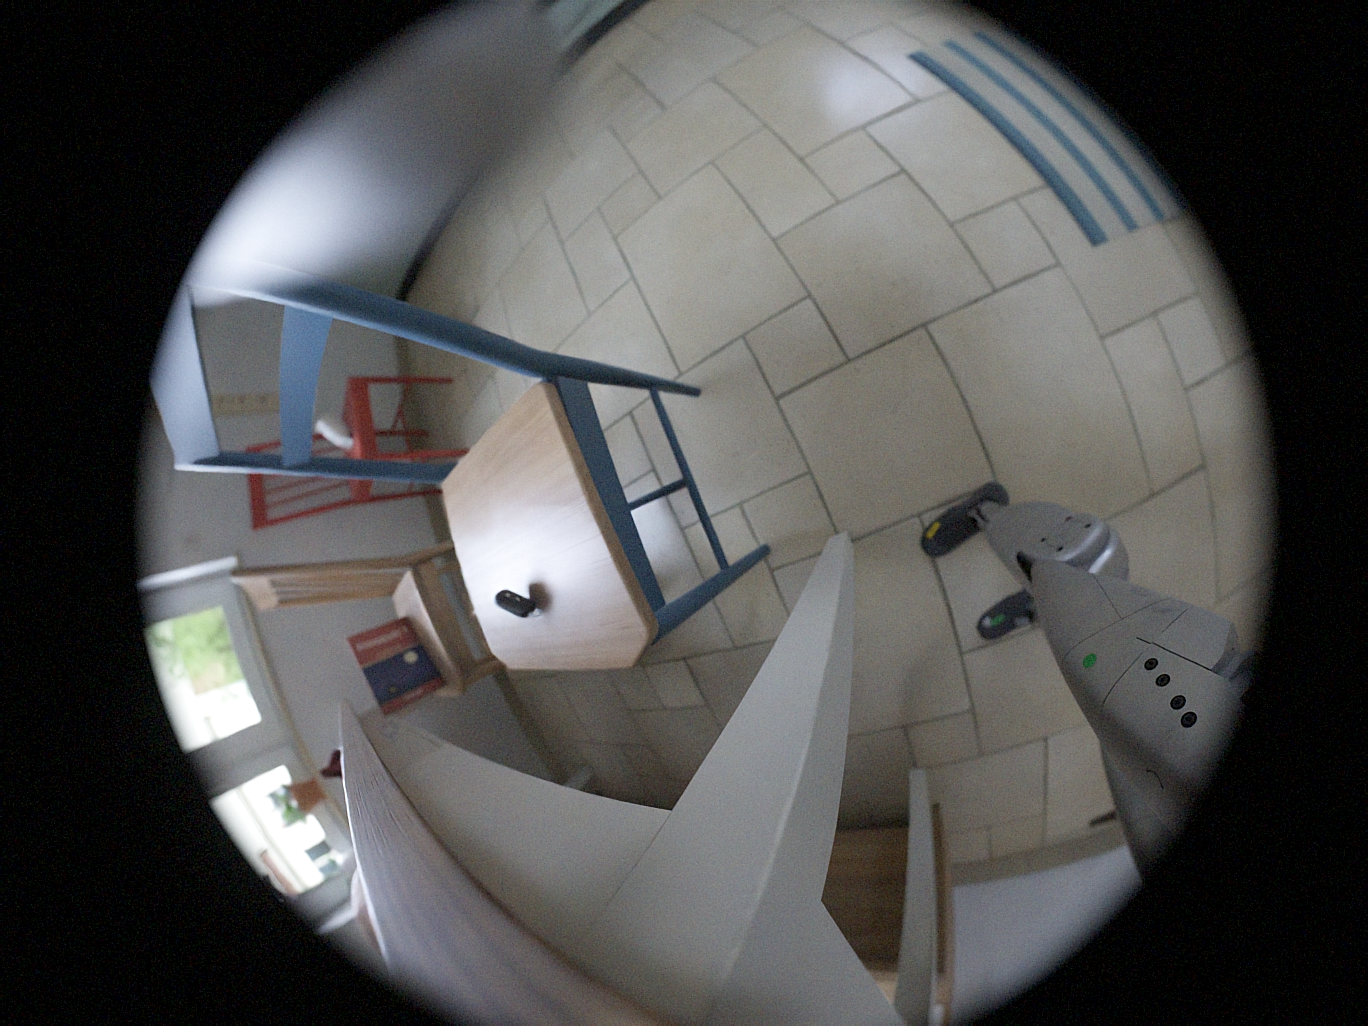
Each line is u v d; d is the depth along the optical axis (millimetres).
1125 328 340
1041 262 395
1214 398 250
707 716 925
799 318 637
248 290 96
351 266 997
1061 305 398
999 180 381
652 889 90
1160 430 338
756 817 114
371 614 1019
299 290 128
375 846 58
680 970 54
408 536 1274
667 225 714
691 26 511
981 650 578
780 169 569
